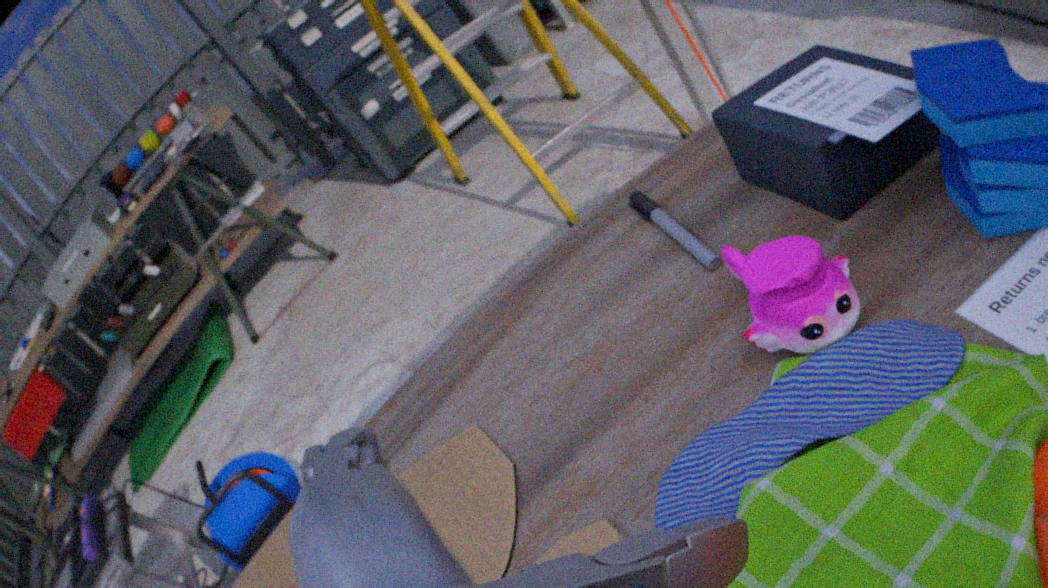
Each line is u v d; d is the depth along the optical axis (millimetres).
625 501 483
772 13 2220
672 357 520
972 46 421
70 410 2334
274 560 577
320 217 2639
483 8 2389
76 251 1589
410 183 2439
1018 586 366
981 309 459
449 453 549
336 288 2281
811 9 2164
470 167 2318
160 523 1580
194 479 2157
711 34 2255
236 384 2294
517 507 509
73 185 1889
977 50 417
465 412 566
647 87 1805
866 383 450
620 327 548
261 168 2678
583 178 2036
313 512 197
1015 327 446
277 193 2232
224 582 1863
